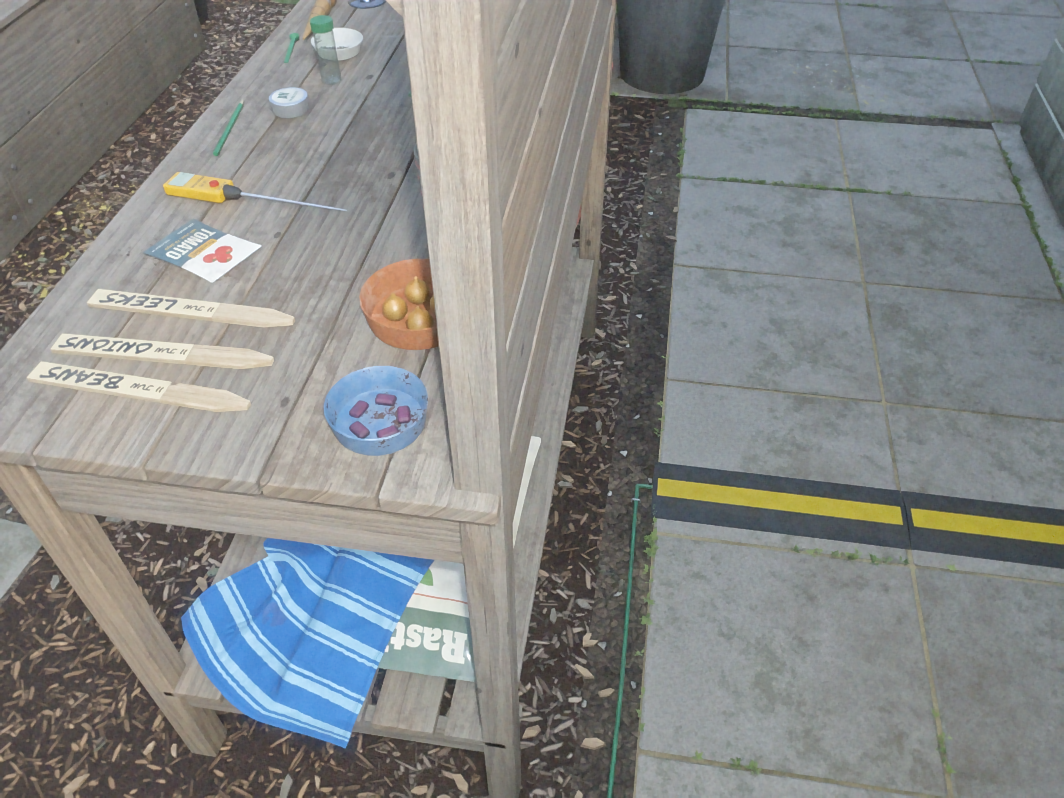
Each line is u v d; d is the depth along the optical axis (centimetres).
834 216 248.8
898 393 199.6
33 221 245.8
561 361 172.9
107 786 139.5
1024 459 185.7
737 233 243.2
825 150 274.0
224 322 95.7
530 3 66.8
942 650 155.1
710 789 138.7
